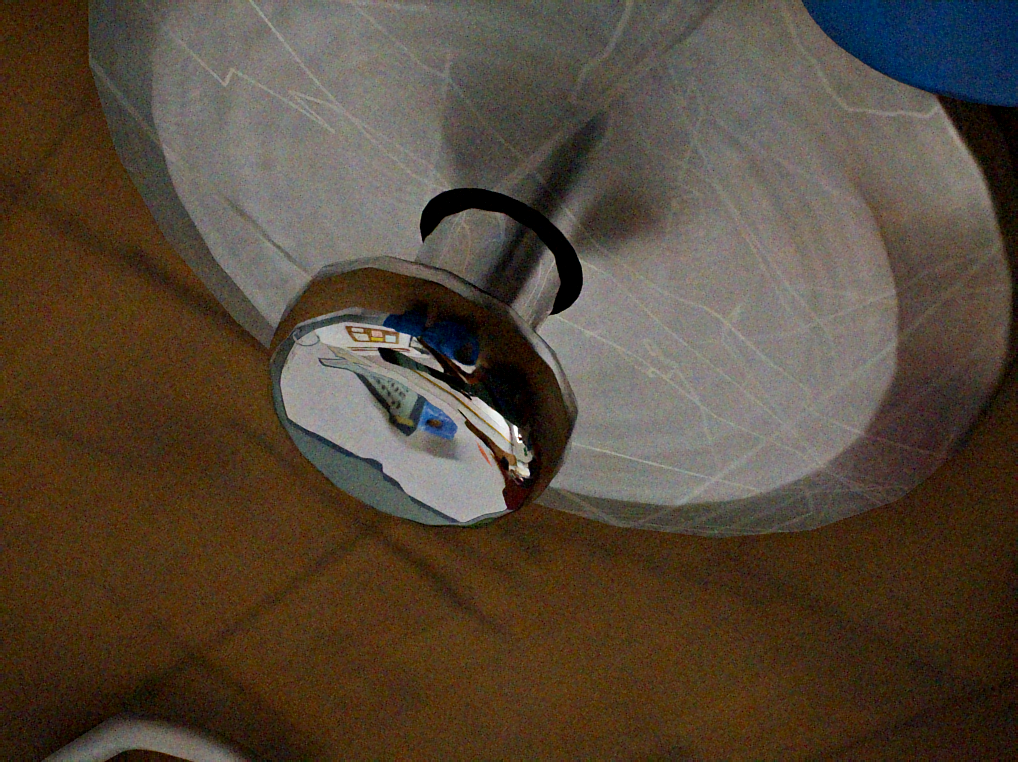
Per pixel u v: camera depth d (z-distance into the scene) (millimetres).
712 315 154
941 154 139
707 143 143
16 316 207
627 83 142
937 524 175
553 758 228
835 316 150
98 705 262
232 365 199
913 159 140
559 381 145
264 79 156
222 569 227
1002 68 91
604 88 143
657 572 196
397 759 242
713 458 167
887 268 145
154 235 189
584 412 169
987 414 164
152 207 177
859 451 161
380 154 156
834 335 152
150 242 190
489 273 151
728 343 156
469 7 143
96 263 196
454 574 209
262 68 155
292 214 165
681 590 196
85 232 193
